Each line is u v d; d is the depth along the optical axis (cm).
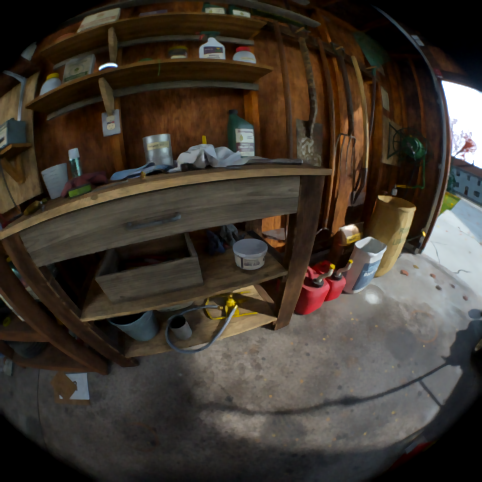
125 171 43.7
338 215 133.4
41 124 34.9
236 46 45.1
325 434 29.1
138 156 66.7
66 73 17.9
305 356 67.1
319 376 56.3
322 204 120.4
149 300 48.4
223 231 72.0
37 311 32.8
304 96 72.3
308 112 79.1
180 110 61.4
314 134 73.6
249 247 59.9
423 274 99.6
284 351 71.2
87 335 43.2
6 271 23.3
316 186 44.0
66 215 25.8
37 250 25.4
